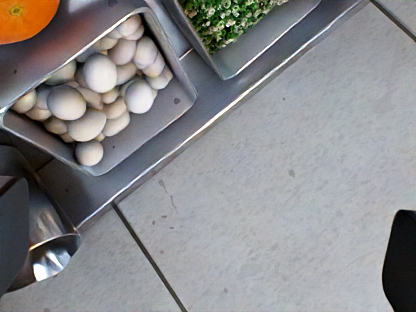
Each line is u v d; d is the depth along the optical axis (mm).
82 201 429
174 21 399
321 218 407
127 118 404
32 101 308
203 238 424
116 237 441
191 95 407
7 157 376
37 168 445
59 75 310
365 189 406
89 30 274
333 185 412
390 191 401
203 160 443
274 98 443
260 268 407
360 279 389
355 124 421
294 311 393
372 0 436
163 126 411
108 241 442
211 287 412
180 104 413
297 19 412
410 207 395
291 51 423
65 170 441
